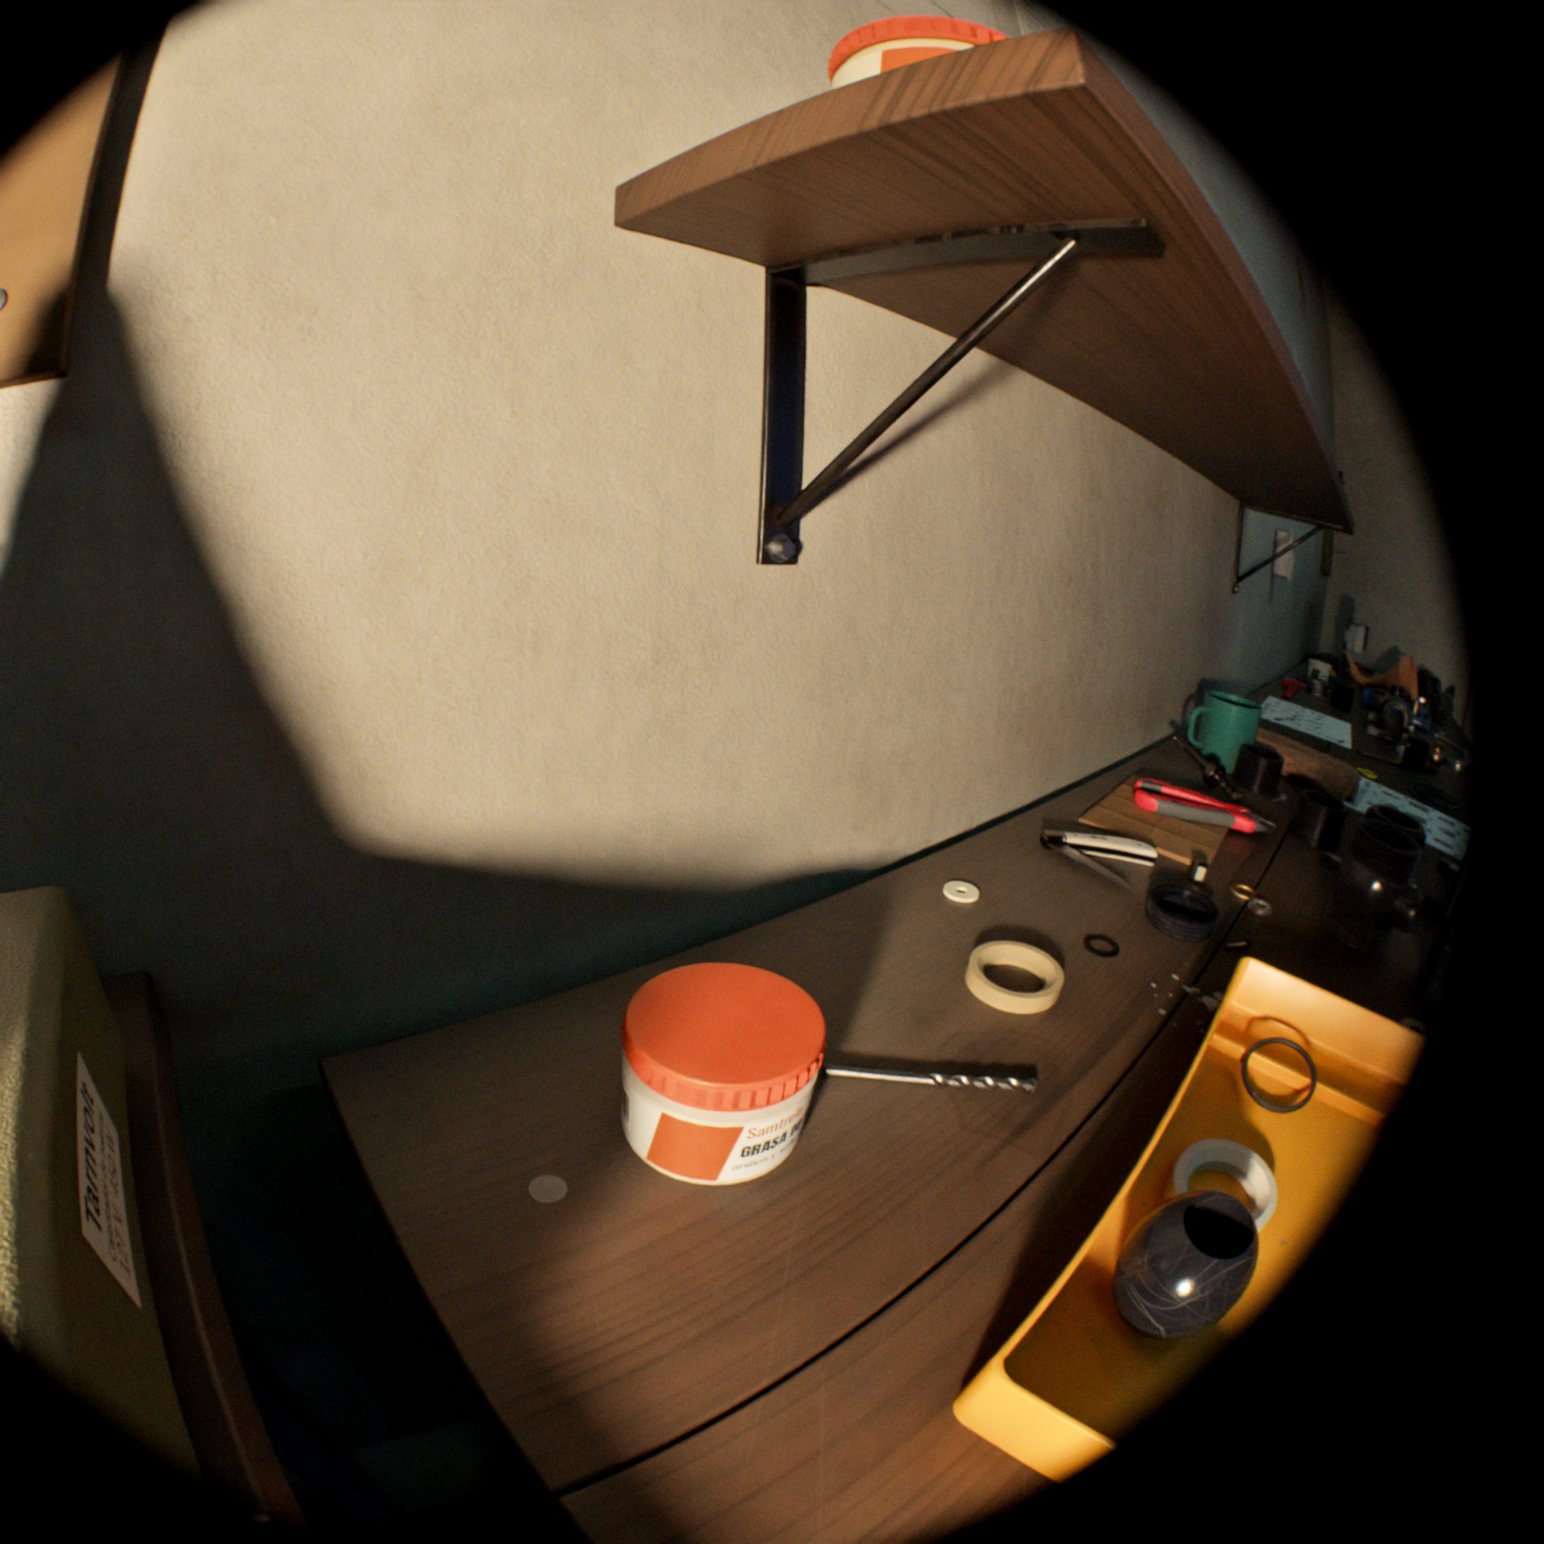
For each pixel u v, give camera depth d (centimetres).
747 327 32.8
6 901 16.4
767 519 35.9
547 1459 13.5
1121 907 42.0
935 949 38.9
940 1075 28.5
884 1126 26.6
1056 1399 13.1
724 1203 23.4
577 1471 13.1
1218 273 17.6
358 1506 35.8
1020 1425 11.6
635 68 25.0
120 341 19.4
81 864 23.9
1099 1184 21.6
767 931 41.1
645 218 26.0
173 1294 12.8
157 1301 12.4
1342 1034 23.7
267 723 26.9
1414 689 126.0
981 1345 16.1
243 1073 29.9
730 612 37.2
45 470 19.4
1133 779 64.1
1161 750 74.9
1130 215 16.3
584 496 31.2
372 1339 39.5
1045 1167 23.2
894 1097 28.2
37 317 16.1
